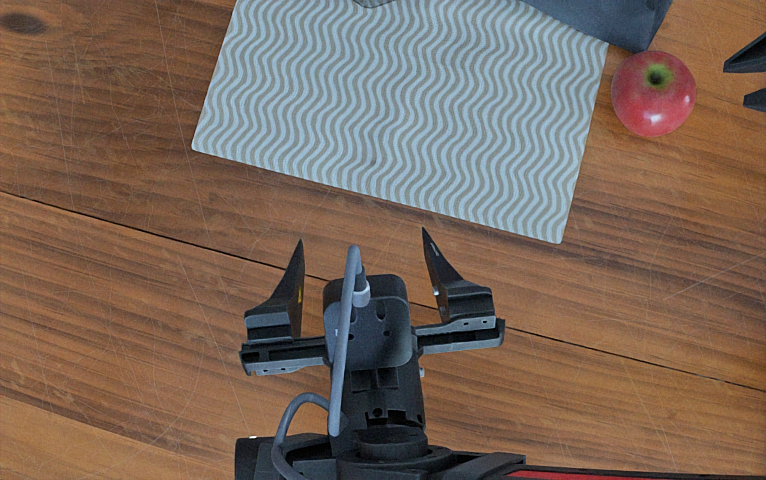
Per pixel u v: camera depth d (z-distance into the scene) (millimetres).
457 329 580
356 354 502
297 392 724
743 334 730
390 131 736
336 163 736
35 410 721
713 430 725
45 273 729
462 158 737
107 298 728
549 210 735
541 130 739
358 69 741
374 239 733
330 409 431
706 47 747
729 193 738
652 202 737
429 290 730
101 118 738
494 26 745
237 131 737
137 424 721
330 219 734
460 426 723
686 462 723
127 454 719
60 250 730
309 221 733
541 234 733
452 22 745
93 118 738
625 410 725
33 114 738
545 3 726
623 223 735
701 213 737
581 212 736
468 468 413
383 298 486
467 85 741
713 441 724
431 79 741
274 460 429
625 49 736
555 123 740
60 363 724
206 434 721
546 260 733
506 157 737
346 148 737
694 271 733
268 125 737
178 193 734
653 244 735
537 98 740
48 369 723
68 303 727
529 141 738
